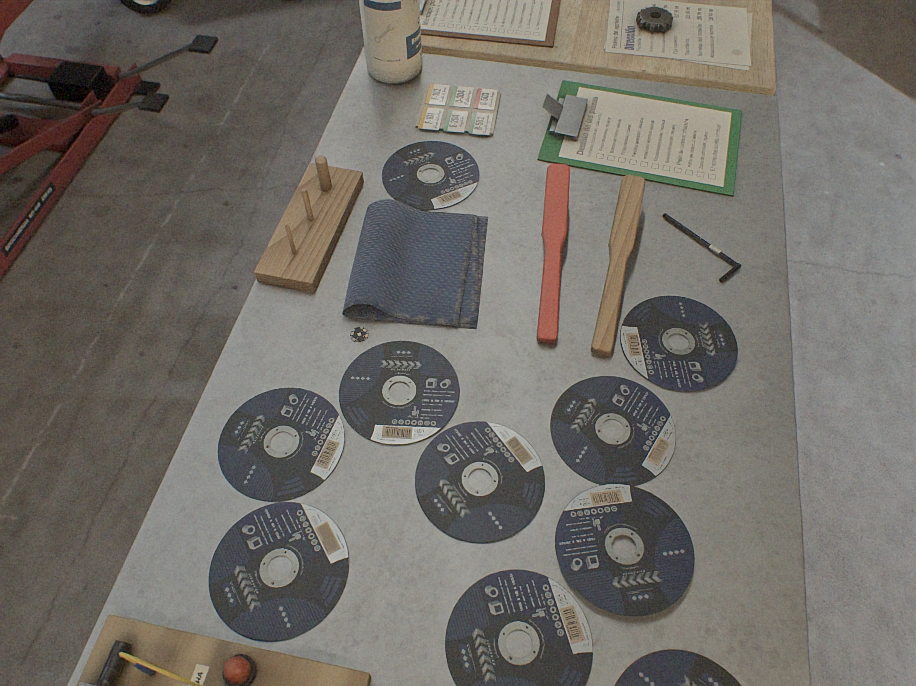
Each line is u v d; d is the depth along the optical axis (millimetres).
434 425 745
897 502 1606
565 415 752
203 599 651
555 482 712
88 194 2145
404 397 766
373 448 733
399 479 715
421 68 1068
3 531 1577
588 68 1086
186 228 2068
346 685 598
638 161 960
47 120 2269
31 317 1896
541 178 947
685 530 681
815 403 1745
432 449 730
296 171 2195
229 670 581
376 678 615
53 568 1532
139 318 1893
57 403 1753
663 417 750
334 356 795
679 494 705
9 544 1561
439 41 1114
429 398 762
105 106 2257
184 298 1929
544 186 939
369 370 782
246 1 2699
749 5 1164
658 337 804
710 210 915
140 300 1925
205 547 678
